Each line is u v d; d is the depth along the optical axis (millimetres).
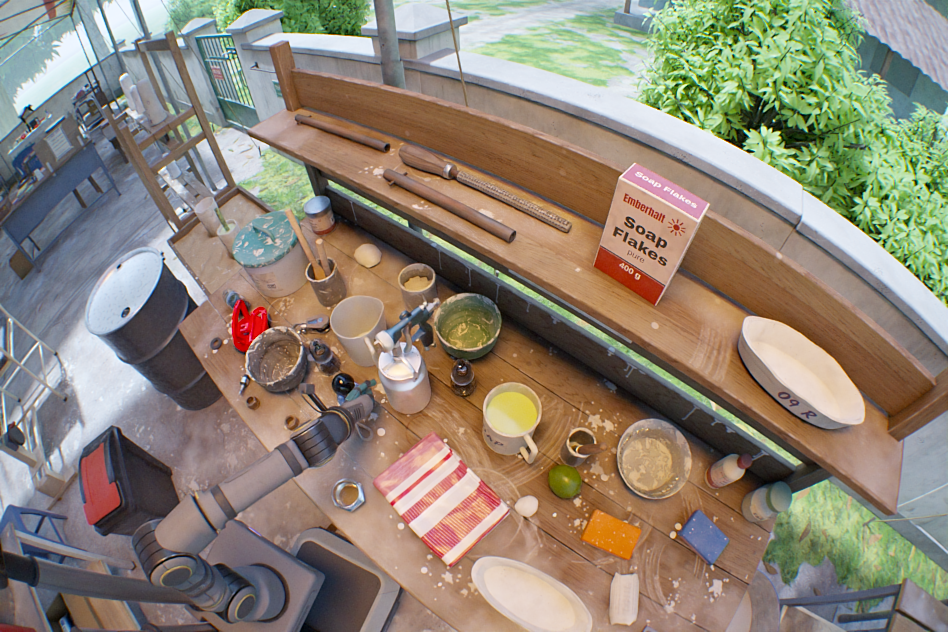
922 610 326
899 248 1417
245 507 476
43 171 2365
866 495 324
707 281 525
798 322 440
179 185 1992
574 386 866
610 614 576
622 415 819
